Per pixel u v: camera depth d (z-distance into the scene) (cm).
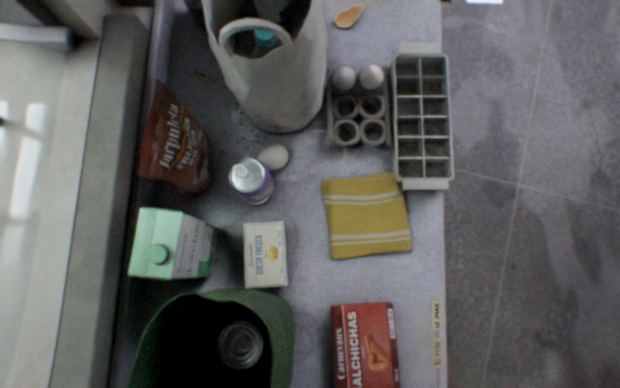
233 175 64.6
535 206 162.9
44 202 55.2
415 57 76.6
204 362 70.2
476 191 164.2
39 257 53.9
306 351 70.4
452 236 161.1
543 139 167.8
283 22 76.4
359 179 74.8
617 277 157.6
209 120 78.1
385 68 77.2
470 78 172.9
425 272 72.5
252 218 74.6
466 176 165.4
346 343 67.7
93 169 56.0
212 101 78.8
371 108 77.7
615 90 171.1
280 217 74.6
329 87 76.6
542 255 159.4
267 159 71.6
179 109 61.2
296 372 69.8
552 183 164.5
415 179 72.1
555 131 168.3
